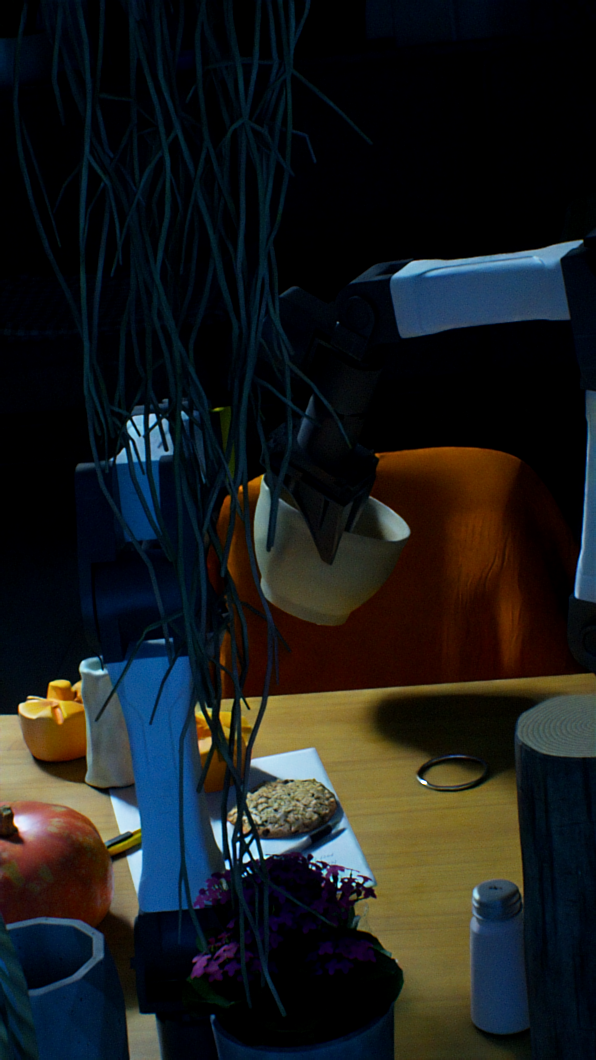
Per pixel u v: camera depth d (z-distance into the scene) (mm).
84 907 2238
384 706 2666
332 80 5624
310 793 2462
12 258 5741
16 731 2716
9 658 4966
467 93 5601
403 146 5602
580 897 1850
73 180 5696
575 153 5558
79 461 6002
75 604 5183
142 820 1971
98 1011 1879
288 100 538
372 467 2568
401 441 5866
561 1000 1884
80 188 548
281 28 532
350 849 2385
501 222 5620
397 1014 2114
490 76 5587
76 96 532
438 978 2158
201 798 1986
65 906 2225
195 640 574
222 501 2199
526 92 5560
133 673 1929
